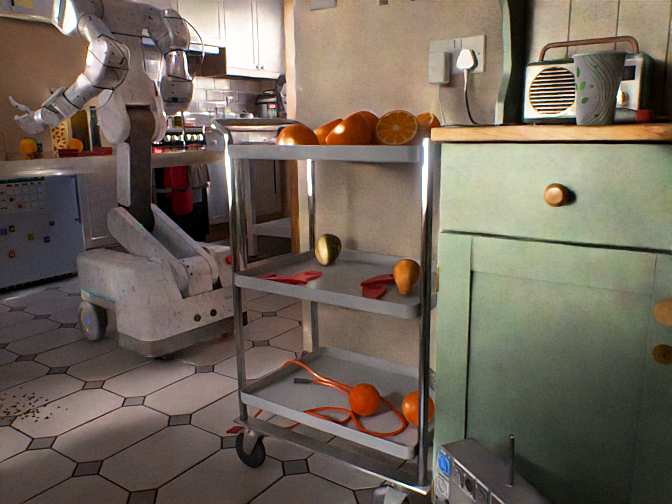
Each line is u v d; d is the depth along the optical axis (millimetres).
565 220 945
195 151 2873
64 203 3449
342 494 1421
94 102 3346
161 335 2185
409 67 1495
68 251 3503
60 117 2241
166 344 2210
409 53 1487
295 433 1450
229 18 4816
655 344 902
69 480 1496
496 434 1098
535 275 991
